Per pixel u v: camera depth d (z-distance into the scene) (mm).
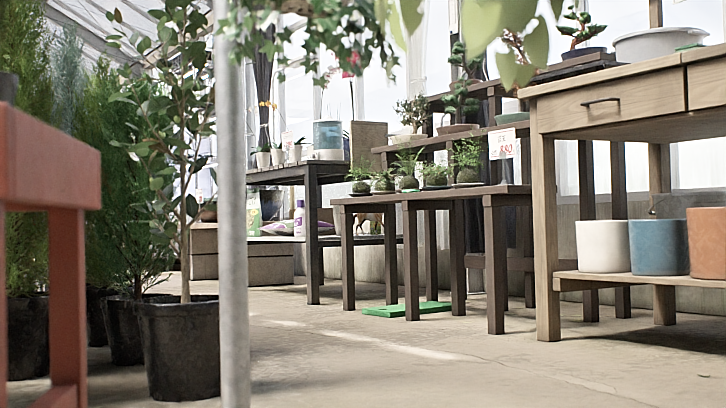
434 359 2168
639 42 2447
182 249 1806
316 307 3611
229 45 1306
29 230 2136
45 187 805
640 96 2092
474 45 697
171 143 1770
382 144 3931
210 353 1734
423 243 4534
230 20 1116
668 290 2717
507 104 3963
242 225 1307
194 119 1831
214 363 1745
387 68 815
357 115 5167
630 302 2942
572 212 3544
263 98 5930
